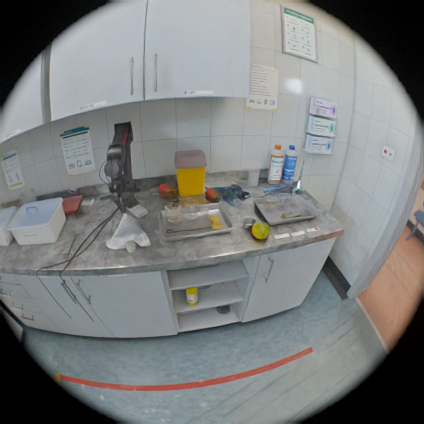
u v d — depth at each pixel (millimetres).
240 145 1295
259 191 1286
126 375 1009
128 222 829
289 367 1079
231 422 740
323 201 1733
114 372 1008
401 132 847
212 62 717
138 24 542
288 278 1139
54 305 886
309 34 889
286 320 1437
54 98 616
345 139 1421
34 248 788
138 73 679
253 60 994
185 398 912
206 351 1246
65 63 541
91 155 1105
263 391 941
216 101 1110
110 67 629
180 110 1099
